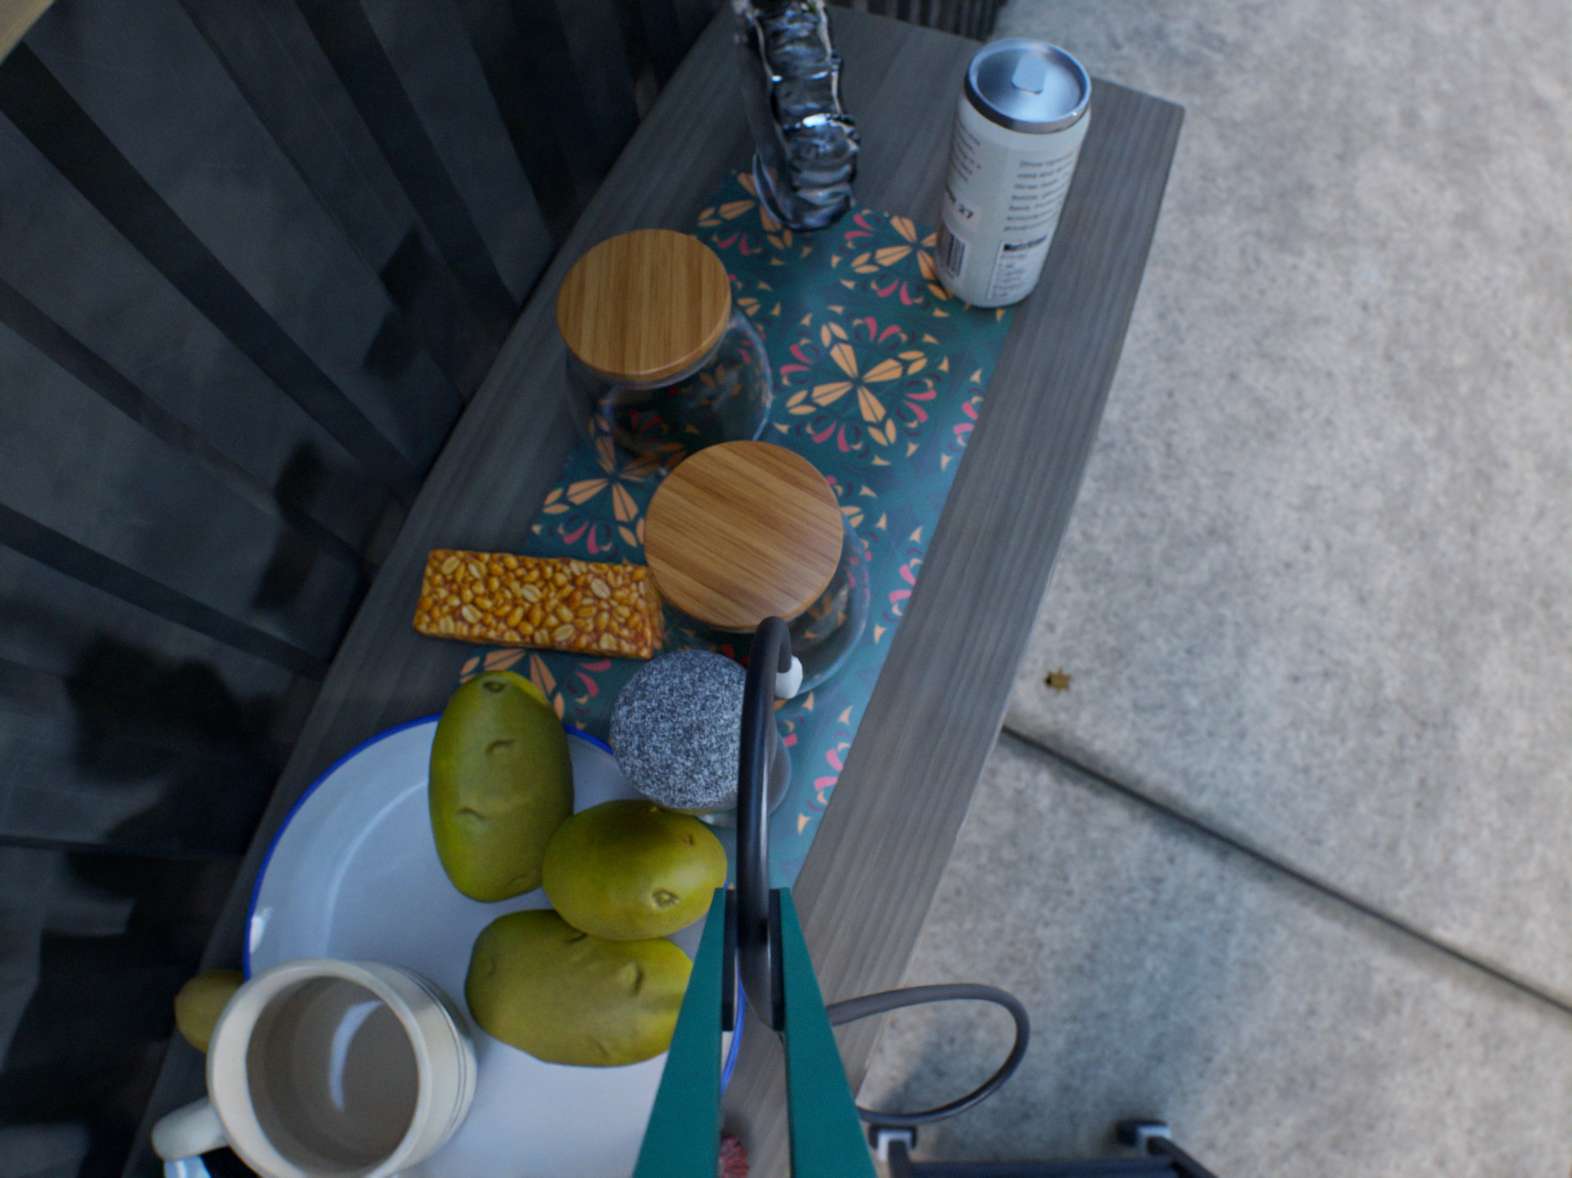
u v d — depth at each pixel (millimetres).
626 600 433
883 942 396
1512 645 1353
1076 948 1255
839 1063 126
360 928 392
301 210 320
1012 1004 335
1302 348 1539
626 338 373
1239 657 1374
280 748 452
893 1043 1226
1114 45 1786
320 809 385
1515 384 1505
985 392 475
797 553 341
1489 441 1470
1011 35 1800
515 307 505
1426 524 1427
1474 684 1337
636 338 372
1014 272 450
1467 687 1336
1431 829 1271
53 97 206
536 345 497
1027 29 1805
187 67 242
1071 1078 1197
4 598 264
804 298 497
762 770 168
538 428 481
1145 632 1394
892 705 429
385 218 394
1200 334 1554
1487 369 1516
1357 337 1544
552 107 481
